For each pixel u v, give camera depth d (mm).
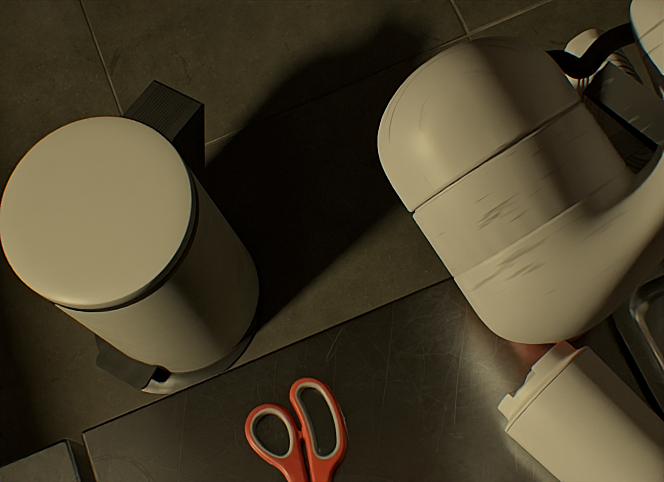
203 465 900
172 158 1475
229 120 1959
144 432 915
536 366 805
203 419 911
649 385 845
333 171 1901
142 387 1771
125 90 2008
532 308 368
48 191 1482
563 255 360
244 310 1769
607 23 1908
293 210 1890
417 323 909
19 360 1883
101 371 1855
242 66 1987
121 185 1468
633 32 383
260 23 2008
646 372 848
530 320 372
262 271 1866
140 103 1523
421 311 911
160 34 2032
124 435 917
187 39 2020
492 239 367
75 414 1840
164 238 1439
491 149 362
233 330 1765
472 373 890
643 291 879
